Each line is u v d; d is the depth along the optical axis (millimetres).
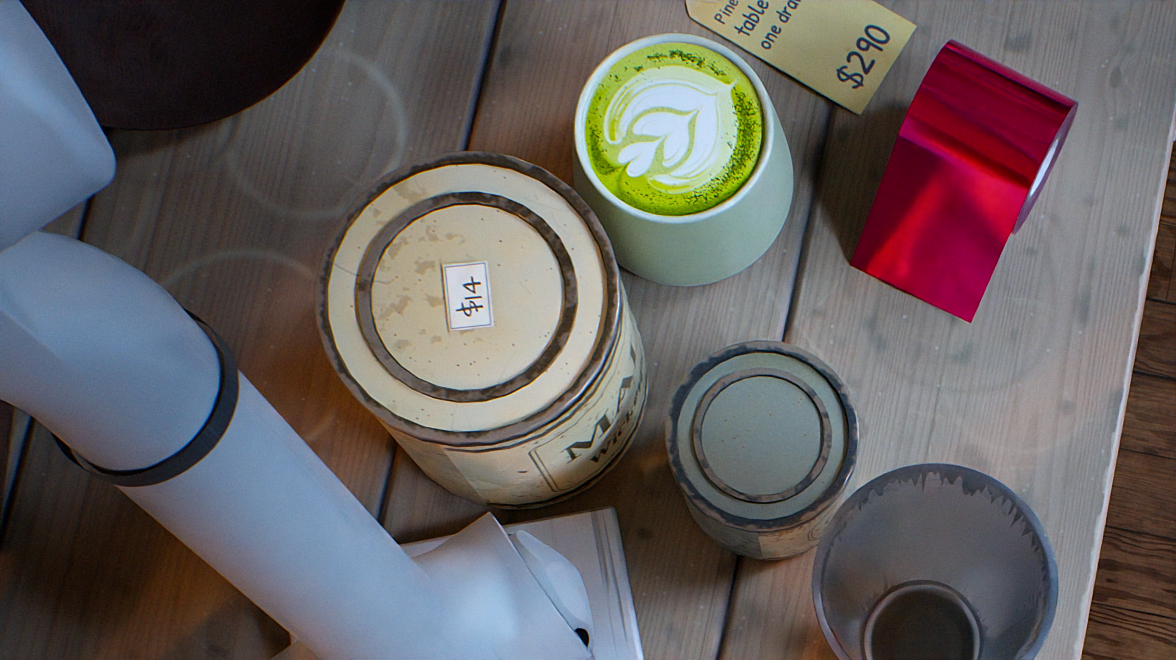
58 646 849
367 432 868
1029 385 886
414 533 863
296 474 569
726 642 863
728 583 868
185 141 883
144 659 850
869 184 896
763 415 807
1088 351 890
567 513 858
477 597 707
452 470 801
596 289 759
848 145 898
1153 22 913
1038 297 892
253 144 884
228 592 855
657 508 870
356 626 642
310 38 881
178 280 874
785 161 852
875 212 871
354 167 885
